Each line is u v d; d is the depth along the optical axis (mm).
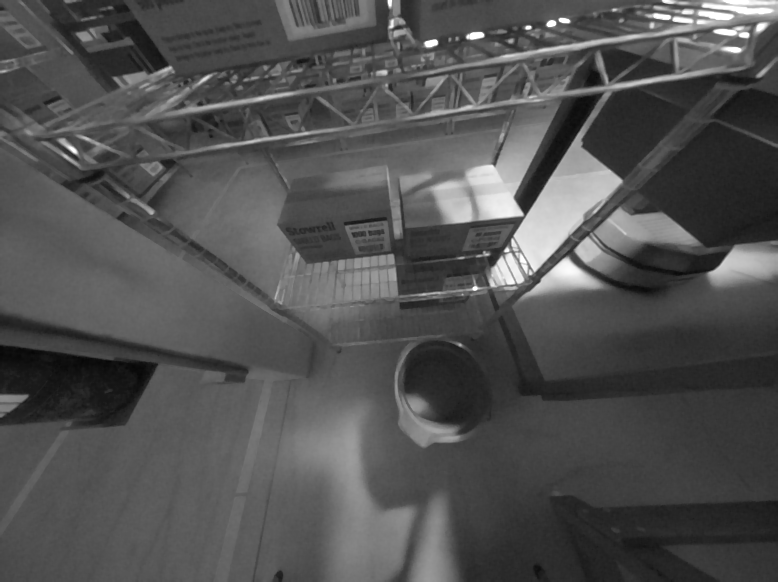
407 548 647
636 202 929
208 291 496
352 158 2085
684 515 481
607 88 179
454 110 187
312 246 539
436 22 204
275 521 712
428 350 772
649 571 376
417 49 214
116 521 757
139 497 788
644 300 990
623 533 437
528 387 747
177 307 424
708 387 300
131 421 940
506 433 774
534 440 755
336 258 589
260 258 1434
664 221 910
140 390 382
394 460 766
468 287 792
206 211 1838
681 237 855
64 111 1434
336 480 753
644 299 993
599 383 467
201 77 255
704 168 356
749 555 574
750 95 242
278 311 535
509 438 765
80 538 742
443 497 700
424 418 821
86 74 1812
